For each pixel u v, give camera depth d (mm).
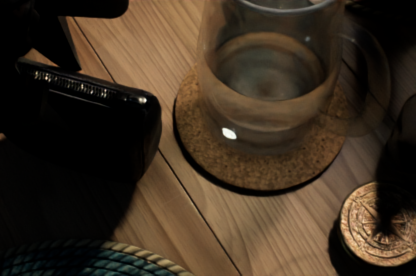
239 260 514
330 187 540
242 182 536
